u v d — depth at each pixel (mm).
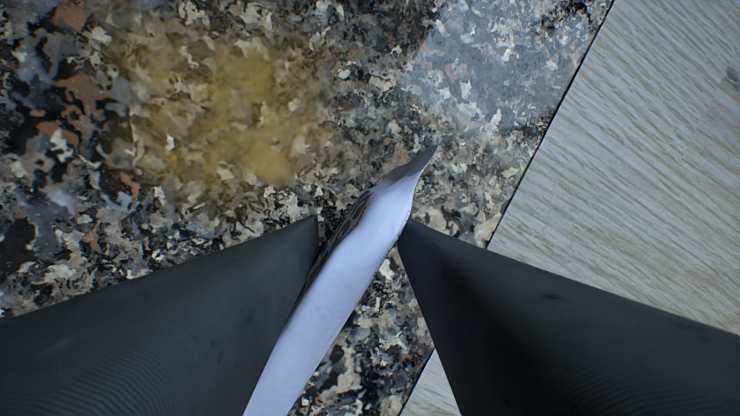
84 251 115
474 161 141
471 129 140
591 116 149
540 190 147
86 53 111
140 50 114
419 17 132
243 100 122
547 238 149
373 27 129
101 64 112
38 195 112
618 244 157
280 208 127
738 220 170
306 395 134
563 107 146
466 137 140
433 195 139
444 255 53
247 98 122
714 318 171
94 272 117
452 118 138
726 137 164
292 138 126
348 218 101
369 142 132
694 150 161
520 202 145
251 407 77
